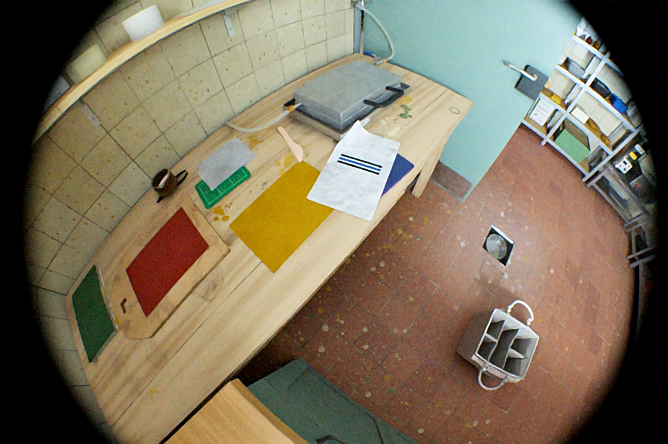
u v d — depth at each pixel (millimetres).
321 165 678
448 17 680
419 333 1183
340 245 565
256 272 536
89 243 551
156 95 528
